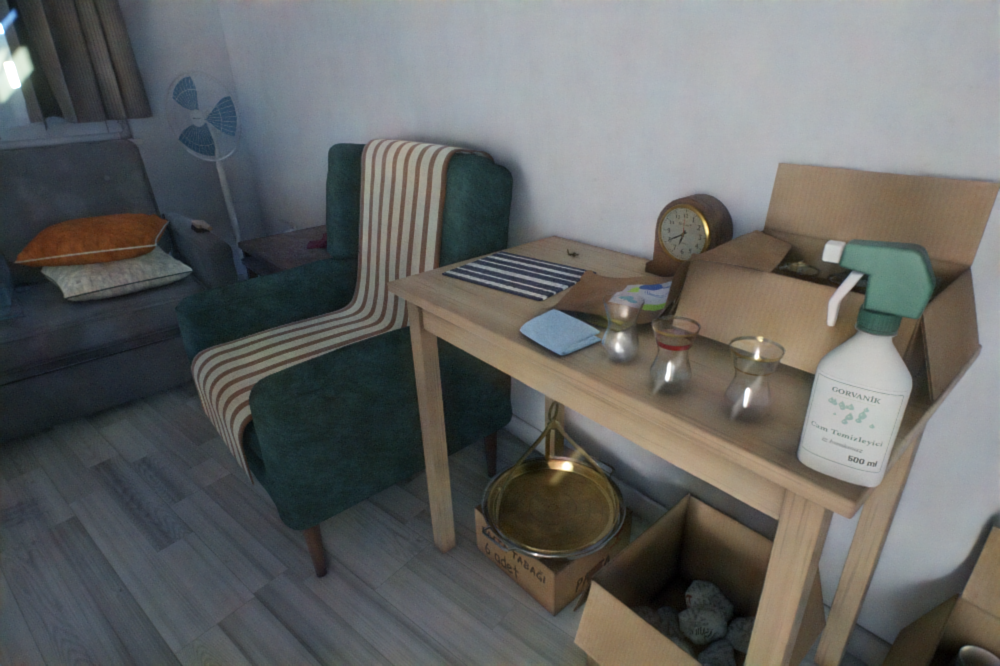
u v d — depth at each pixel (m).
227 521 1.568
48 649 1.219
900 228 0.829
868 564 0.987
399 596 1.322
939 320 0.680
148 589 1.361
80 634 1.252
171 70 2.841
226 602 1.321
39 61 2.435
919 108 0.810
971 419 0.875
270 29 2.472
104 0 2.443
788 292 0.748
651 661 0.948
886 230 0.843
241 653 1.200
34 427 1.916
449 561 1.414
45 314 1.881
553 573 1.203
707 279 0.833
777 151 0.982
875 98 0.847
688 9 1.027
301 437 1.141
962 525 0.929
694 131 1.090
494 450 1.658
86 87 2.490
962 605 0.893
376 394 1.228
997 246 0.788
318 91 2.288
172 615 1.292
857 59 0.850
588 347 0.853
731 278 0.806
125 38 2.539
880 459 0.537
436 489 1.346
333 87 2.178
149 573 1.407
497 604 1.293
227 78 3.016
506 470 1.485
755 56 0.962
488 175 1.295
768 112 0.973
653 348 0.842
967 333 0.752
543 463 1.509
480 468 1.745
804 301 0.733
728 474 0.678
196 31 2.859
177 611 1.302
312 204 2.696
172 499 1.659
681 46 1.058
